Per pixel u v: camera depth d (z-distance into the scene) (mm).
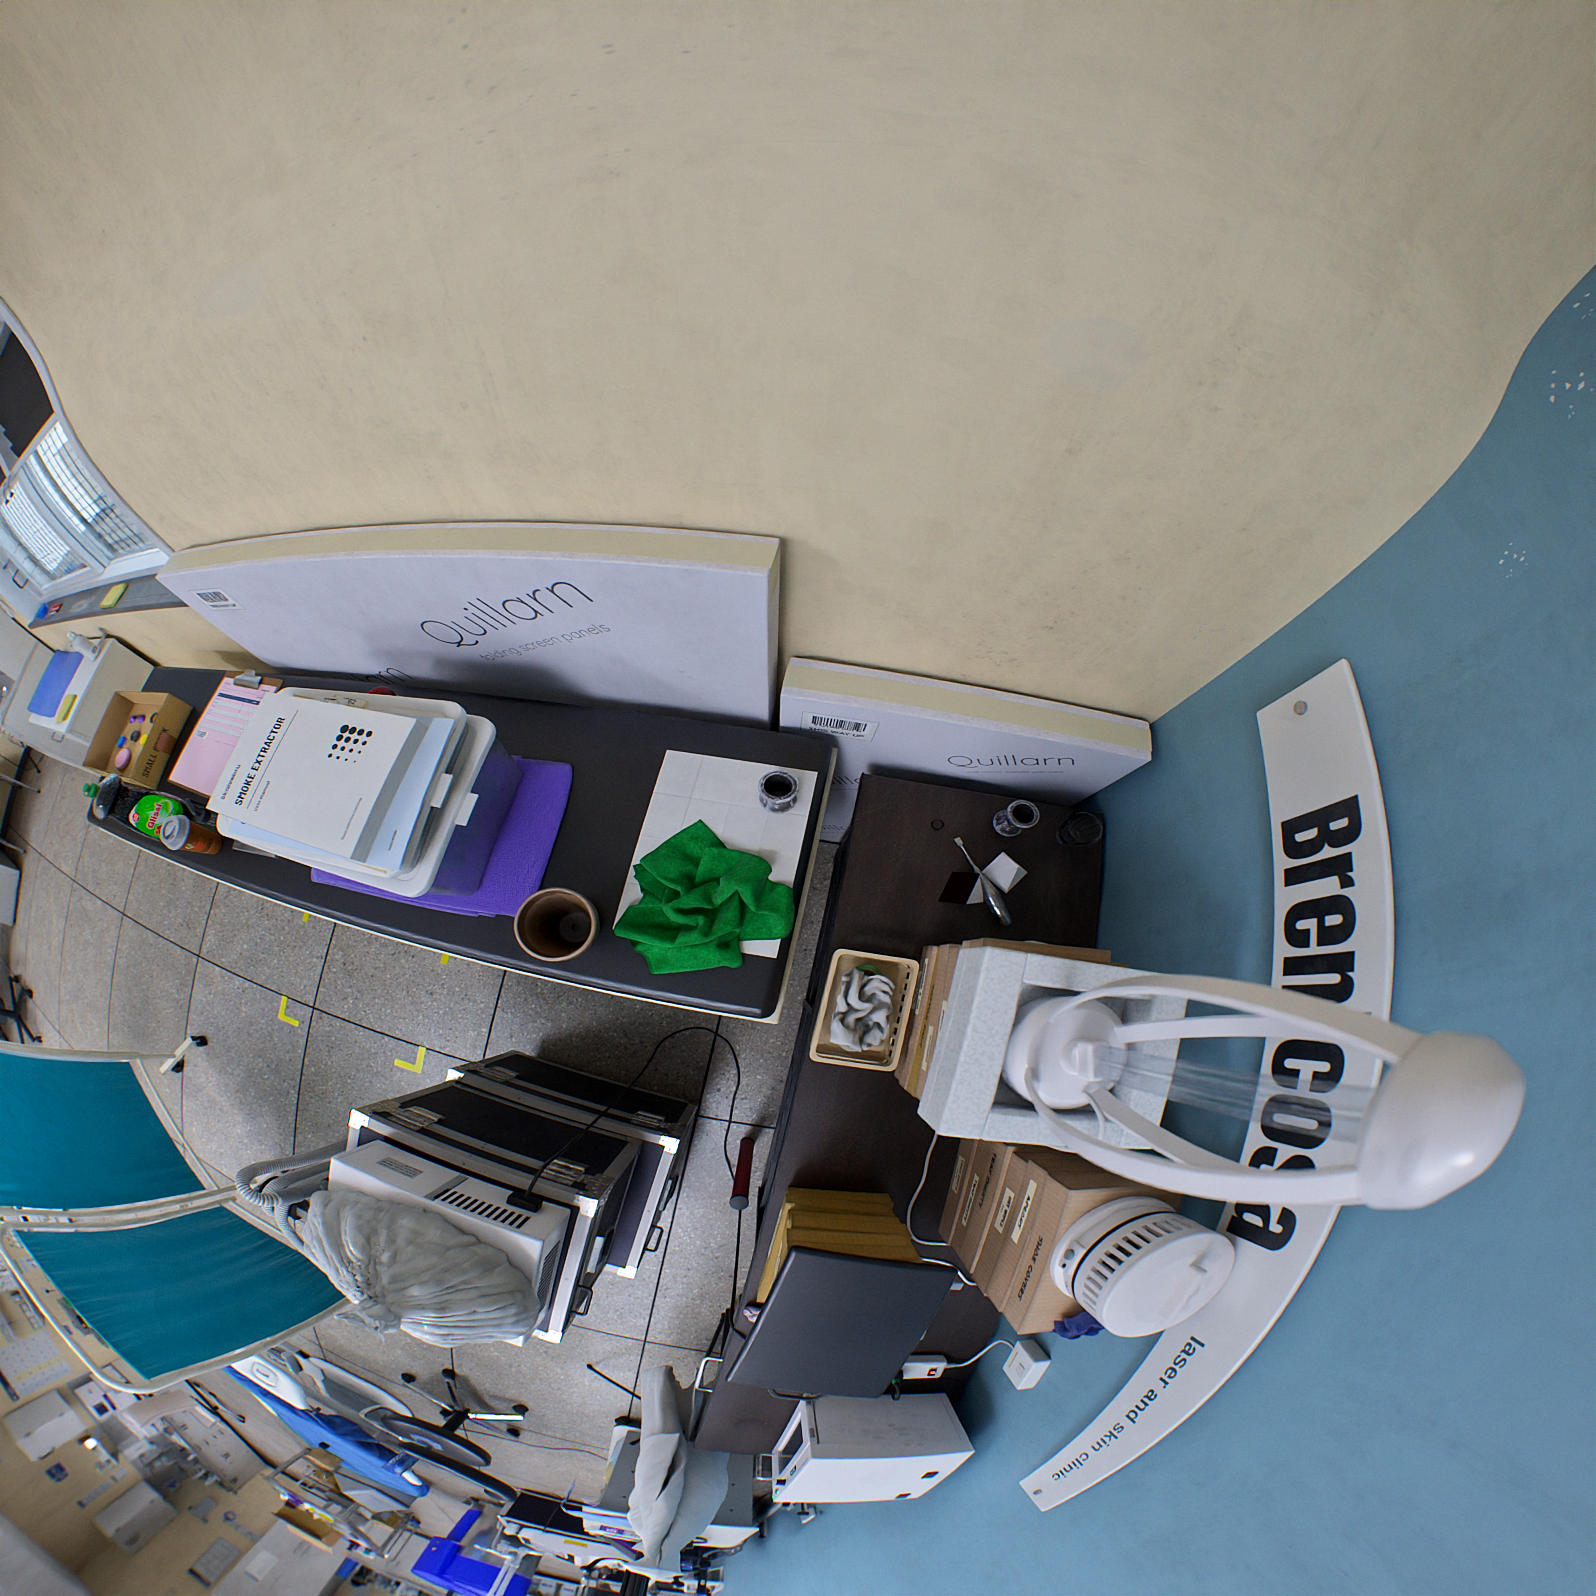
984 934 927
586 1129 962
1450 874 309
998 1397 511
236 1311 450
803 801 895
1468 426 153
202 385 317
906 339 354
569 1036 1549
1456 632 303
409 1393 908
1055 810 1005
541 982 1601
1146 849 857
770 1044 1560
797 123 116
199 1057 1416
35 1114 418
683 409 465
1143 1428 188
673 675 880
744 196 216
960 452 472
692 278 309
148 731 923
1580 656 136
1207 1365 230
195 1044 1432
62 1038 1300
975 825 992
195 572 643
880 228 241
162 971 1515
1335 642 485
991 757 962
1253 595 548
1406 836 371
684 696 950
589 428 496
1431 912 323
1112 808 999
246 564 634
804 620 819
